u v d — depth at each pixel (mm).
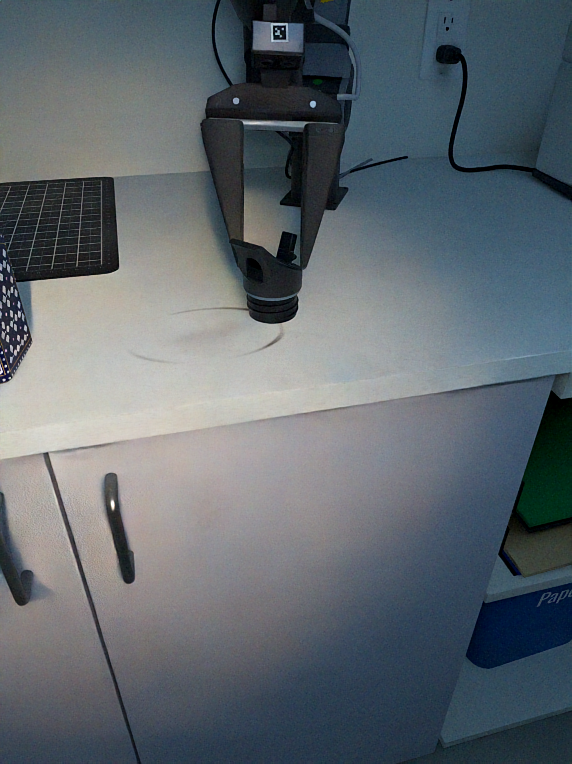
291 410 468
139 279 615
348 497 573
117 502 462
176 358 491
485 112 1014
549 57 988
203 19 834
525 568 791
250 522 558
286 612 654
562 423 918
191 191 860
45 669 603
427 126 1001
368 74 931
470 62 960
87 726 680
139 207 800
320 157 533
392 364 487
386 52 919
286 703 768
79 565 541
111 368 478
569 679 1075
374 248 690
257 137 942
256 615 643
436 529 638
